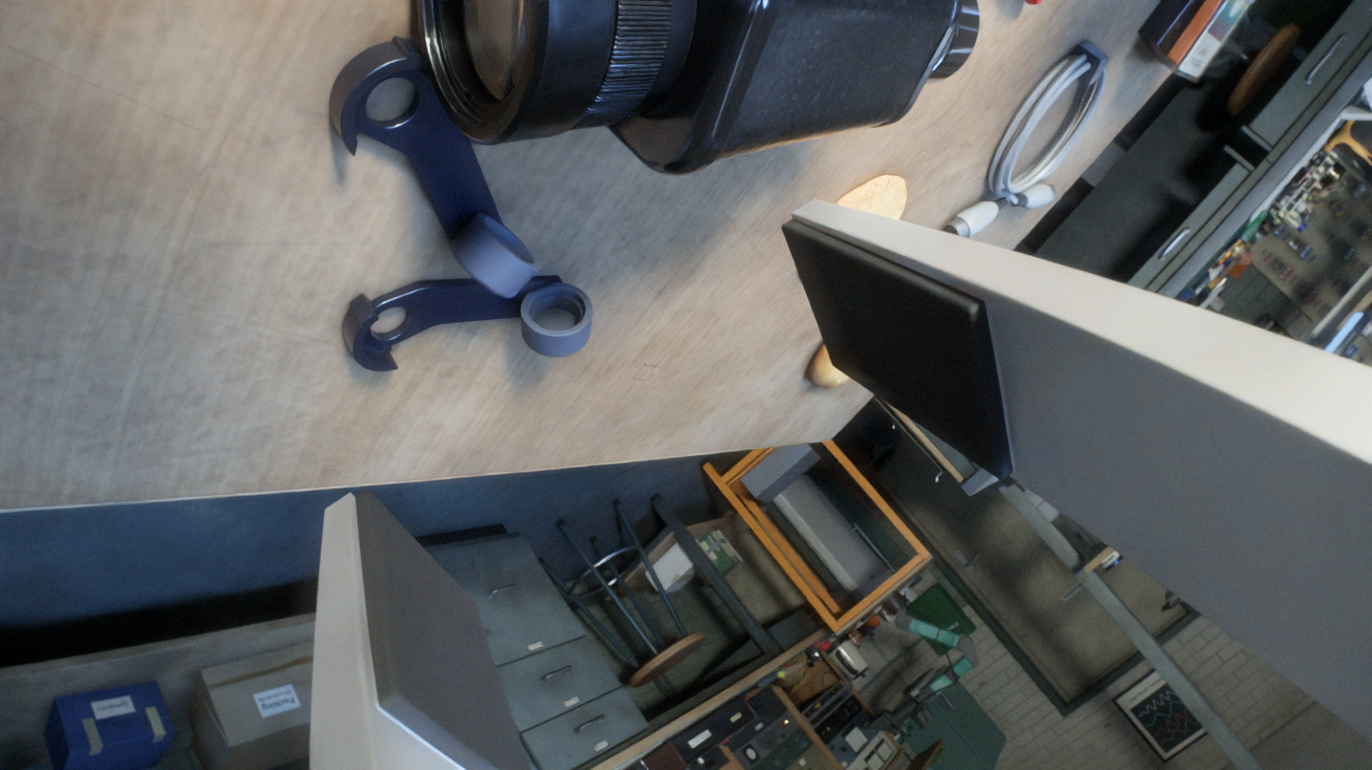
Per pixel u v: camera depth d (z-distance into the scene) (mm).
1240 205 1475
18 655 1273
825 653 3412
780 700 2944
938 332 68
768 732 2747
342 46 141
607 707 1938
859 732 3121
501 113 124
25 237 122
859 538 3951
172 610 1545
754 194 285
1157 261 1620
